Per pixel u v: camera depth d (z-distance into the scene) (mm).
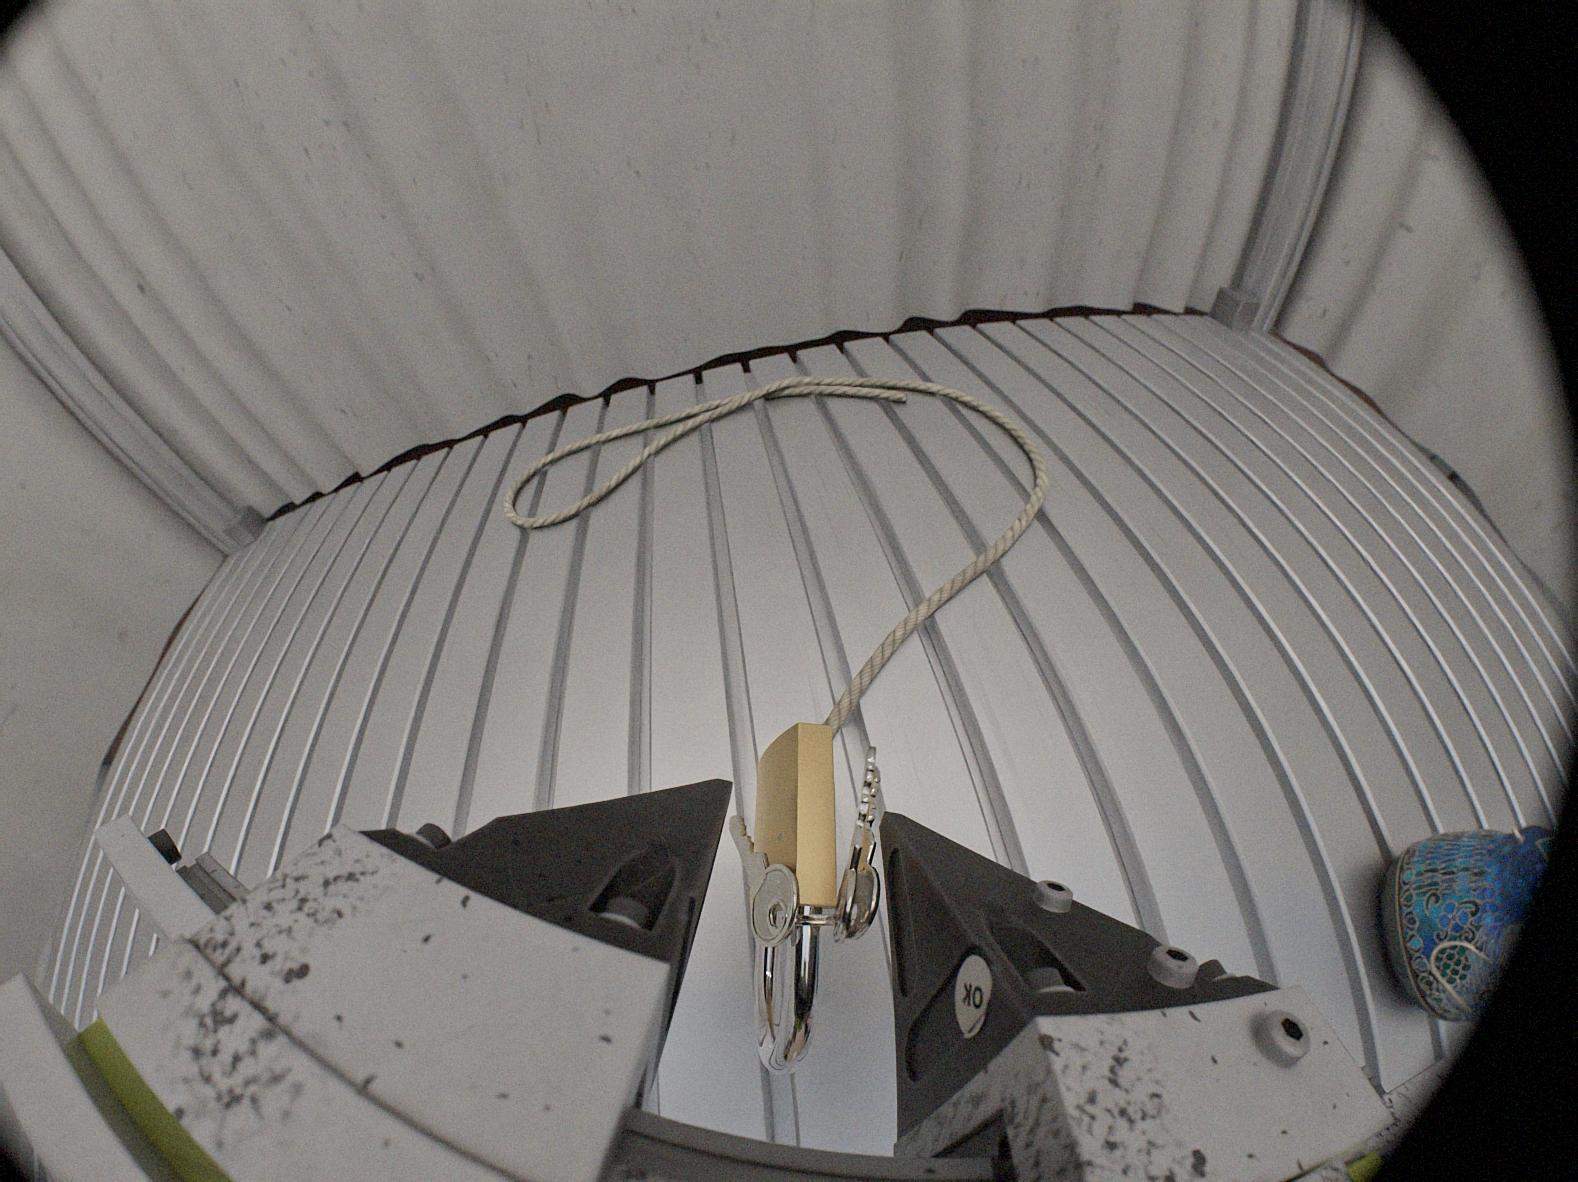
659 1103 103
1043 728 149
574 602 261
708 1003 121
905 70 209
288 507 498
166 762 247
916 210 303
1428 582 102
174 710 288
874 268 326
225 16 104
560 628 238
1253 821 100
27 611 209
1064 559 190
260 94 159
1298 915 74
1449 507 110
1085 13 143
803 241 315
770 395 328
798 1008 66
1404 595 108
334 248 267
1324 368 398
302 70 161
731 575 233
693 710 190
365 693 240
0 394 167
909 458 256
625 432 339
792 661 193
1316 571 139
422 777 196
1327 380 215
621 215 286
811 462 273
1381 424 170
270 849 184
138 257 204
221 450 402
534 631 238
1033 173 257
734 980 124
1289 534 156
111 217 167
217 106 153
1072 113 207
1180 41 128
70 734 244
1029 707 155
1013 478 234
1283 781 105
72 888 181
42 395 215
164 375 312
